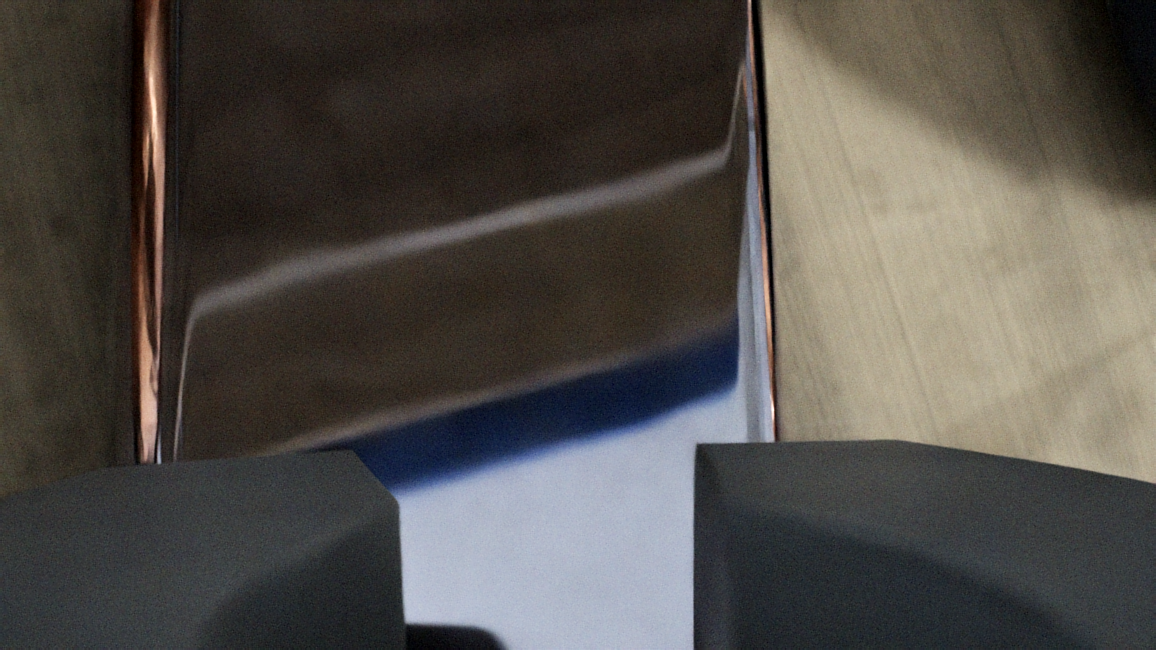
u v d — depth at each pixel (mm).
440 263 176
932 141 212
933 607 86
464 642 170
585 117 182
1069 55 219
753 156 186
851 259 208
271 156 174
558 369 177
